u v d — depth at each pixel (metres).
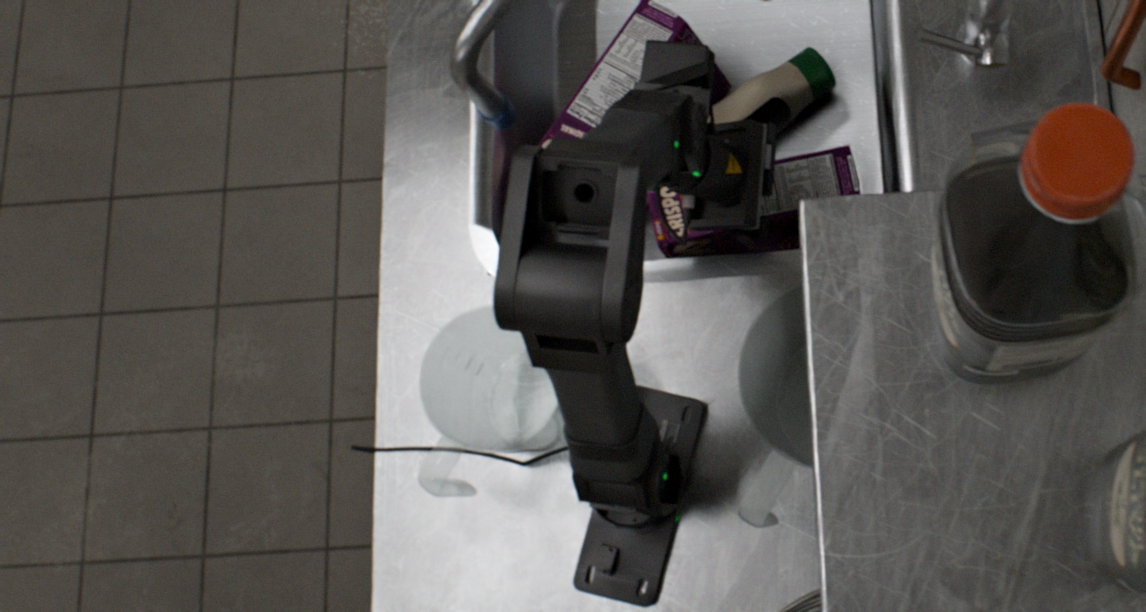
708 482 1.196
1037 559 0.657
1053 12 1.317
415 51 1.313
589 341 0.893
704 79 1.169
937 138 1.283
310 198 2.208
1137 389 0.680
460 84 0.940
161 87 2.265
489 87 0.971
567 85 1.530
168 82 2.267
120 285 2.170
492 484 1.198
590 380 0.923
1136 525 0.524
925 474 0.669
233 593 2.034
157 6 2.307
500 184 1.299
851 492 0.667
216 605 2.030
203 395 2.119
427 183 1.276
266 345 2.141
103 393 2.121
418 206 1.270
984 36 1.228
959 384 0.681
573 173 0.894
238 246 2.186
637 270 0.887
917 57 1.306
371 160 2.225
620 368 0.935
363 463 2.088
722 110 1.435
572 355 0.890
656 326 1.236
